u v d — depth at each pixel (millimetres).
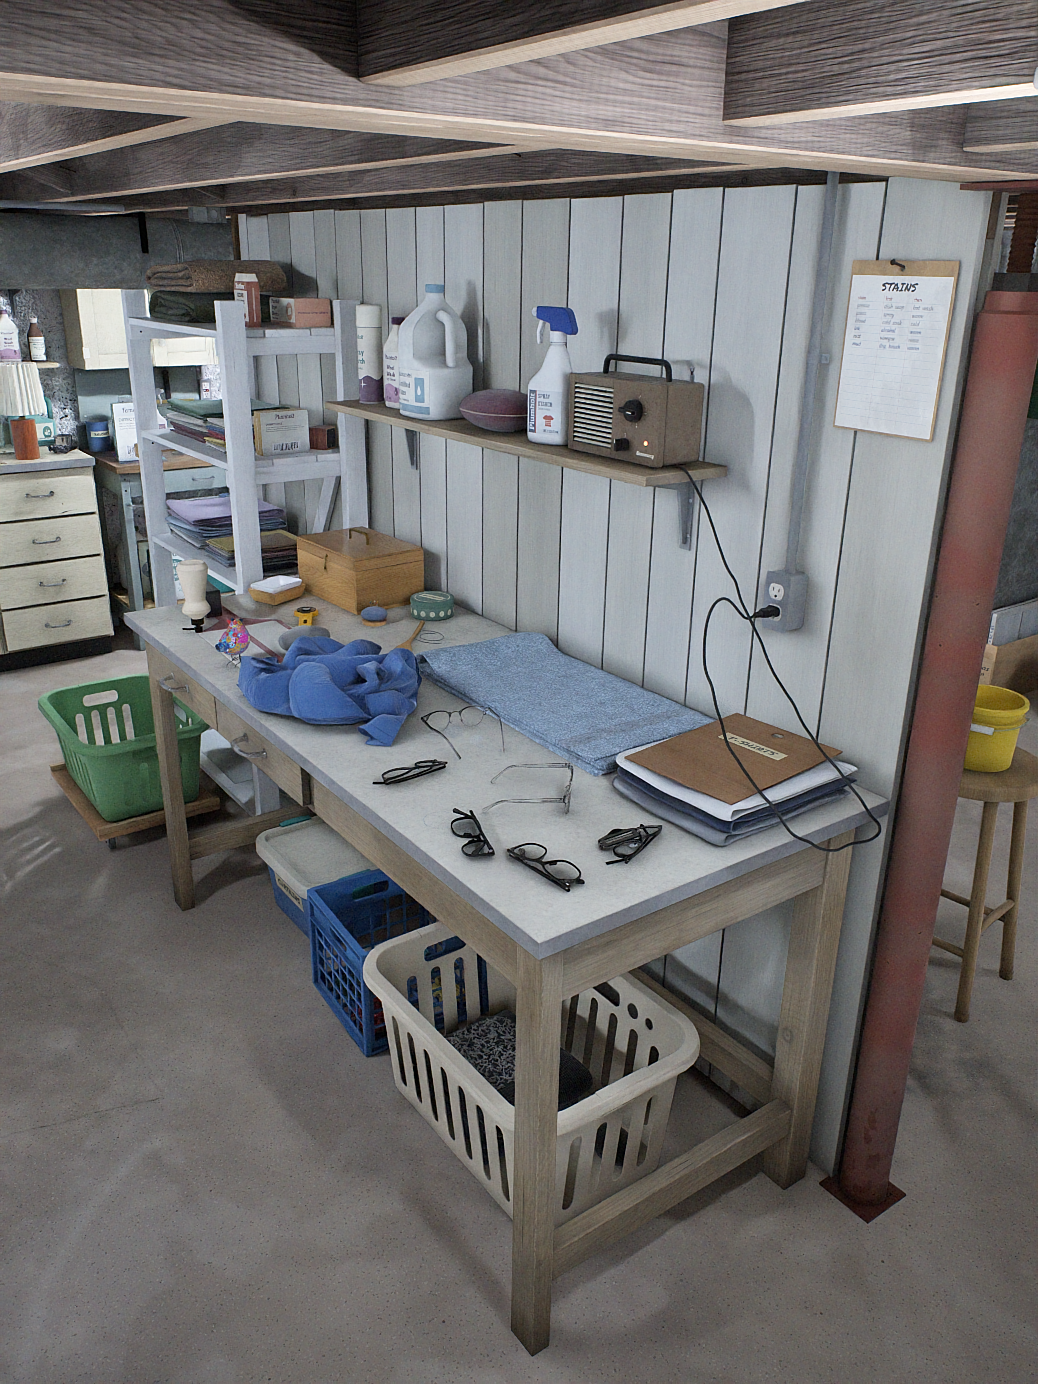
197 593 2641
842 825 1849
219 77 815
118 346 4926
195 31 796
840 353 1810
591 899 1601
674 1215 2142
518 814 1843
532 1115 1684
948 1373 1844
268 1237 2081
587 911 1571
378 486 3176
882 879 1980
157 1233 2086
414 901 2880
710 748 1921
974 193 1572
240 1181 2205
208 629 2720
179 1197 2166
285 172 1865
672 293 2087
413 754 2060
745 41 1054
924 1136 2345
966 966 2661
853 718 1943
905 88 932
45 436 4952
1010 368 1580
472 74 927
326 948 2685
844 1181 2183
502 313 2530
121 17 766
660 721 2167
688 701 2285
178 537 3581
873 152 1233
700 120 1080
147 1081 2468
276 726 2173
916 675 1866
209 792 3798
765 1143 2111
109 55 769
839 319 1798
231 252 3848
